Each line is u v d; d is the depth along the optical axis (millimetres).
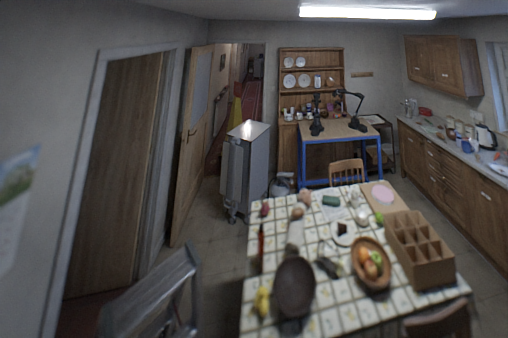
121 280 1581
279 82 2992
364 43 3634
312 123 2490
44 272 863
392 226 1333
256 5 1535
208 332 1345
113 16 1191
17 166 748
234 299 1512
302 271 1092
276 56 3259
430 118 2806
